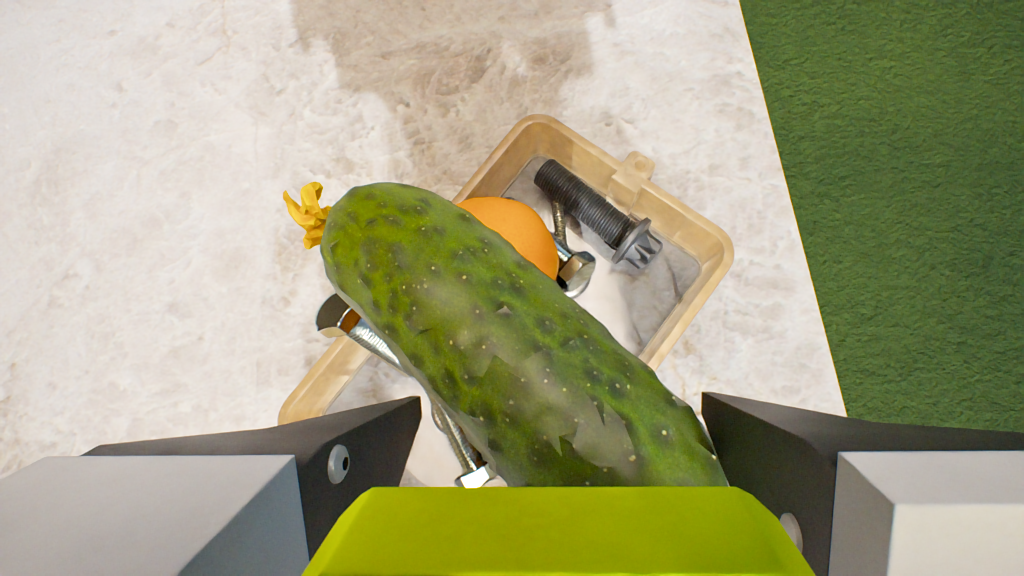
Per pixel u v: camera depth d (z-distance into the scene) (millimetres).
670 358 246
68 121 300
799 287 249
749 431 94
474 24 295
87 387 263
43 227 286
